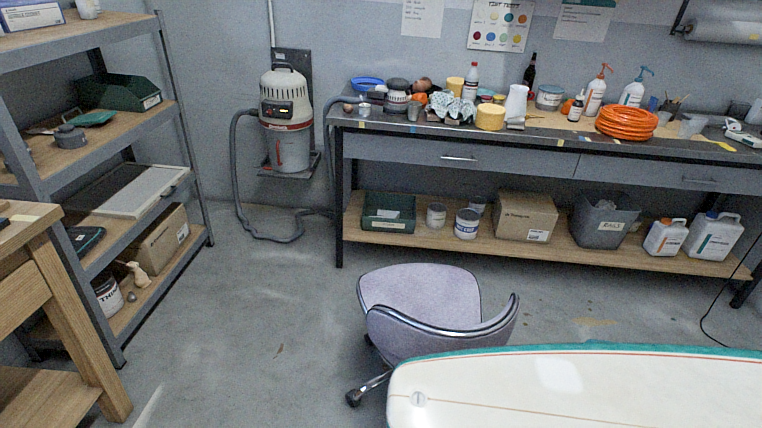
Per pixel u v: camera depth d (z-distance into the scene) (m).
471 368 0.781
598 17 2.029
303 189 2.695
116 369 1.673
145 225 1.739
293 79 2.065
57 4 1.398
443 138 1.825
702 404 0.767
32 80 1.559
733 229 2.108
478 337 1.031
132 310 1.756
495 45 2.123
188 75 2.330
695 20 1.945
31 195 1.216
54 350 1.729
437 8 2.054
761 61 2.093
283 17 2.127
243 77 2.314
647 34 2.057
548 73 2.189
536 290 2.250
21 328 1.609
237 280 2.149
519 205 2.198
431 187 2.620
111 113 1.613
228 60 2.268
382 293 1.485
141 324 1.869
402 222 2.193
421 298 1.512
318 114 2.403
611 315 2.131
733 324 2.144
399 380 0.743
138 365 1.694
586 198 2.294
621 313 2.149
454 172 2.550
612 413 0.731
